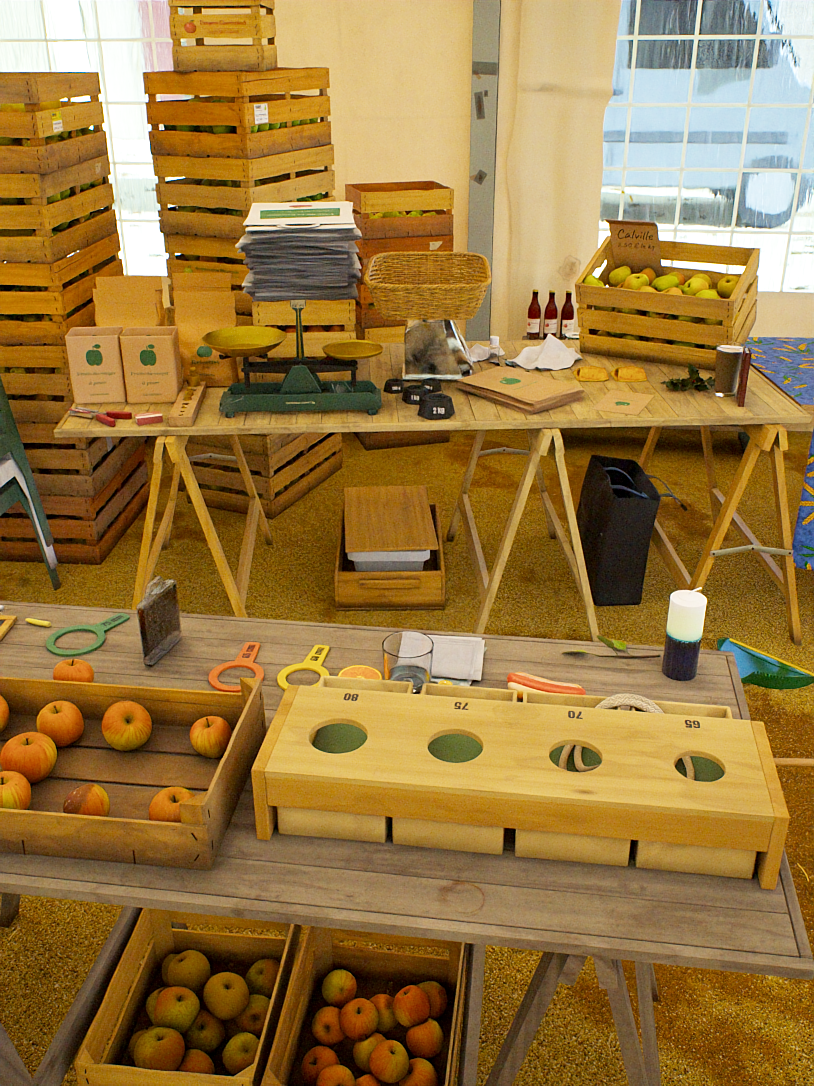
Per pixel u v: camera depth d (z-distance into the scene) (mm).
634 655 1815
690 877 1346
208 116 3558
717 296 3213
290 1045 1904
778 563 3795
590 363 3428
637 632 3364
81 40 4731
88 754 1574
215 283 3326
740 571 3740
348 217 3132
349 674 1718
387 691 1652
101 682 1758
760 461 4693
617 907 1301
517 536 4008
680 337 3315
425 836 1389
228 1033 2018
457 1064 1960
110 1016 1895
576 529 3079
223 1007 1955
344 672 1722
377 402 2968
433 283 3350
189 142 3628
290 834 1421
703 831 1300
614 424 2936
